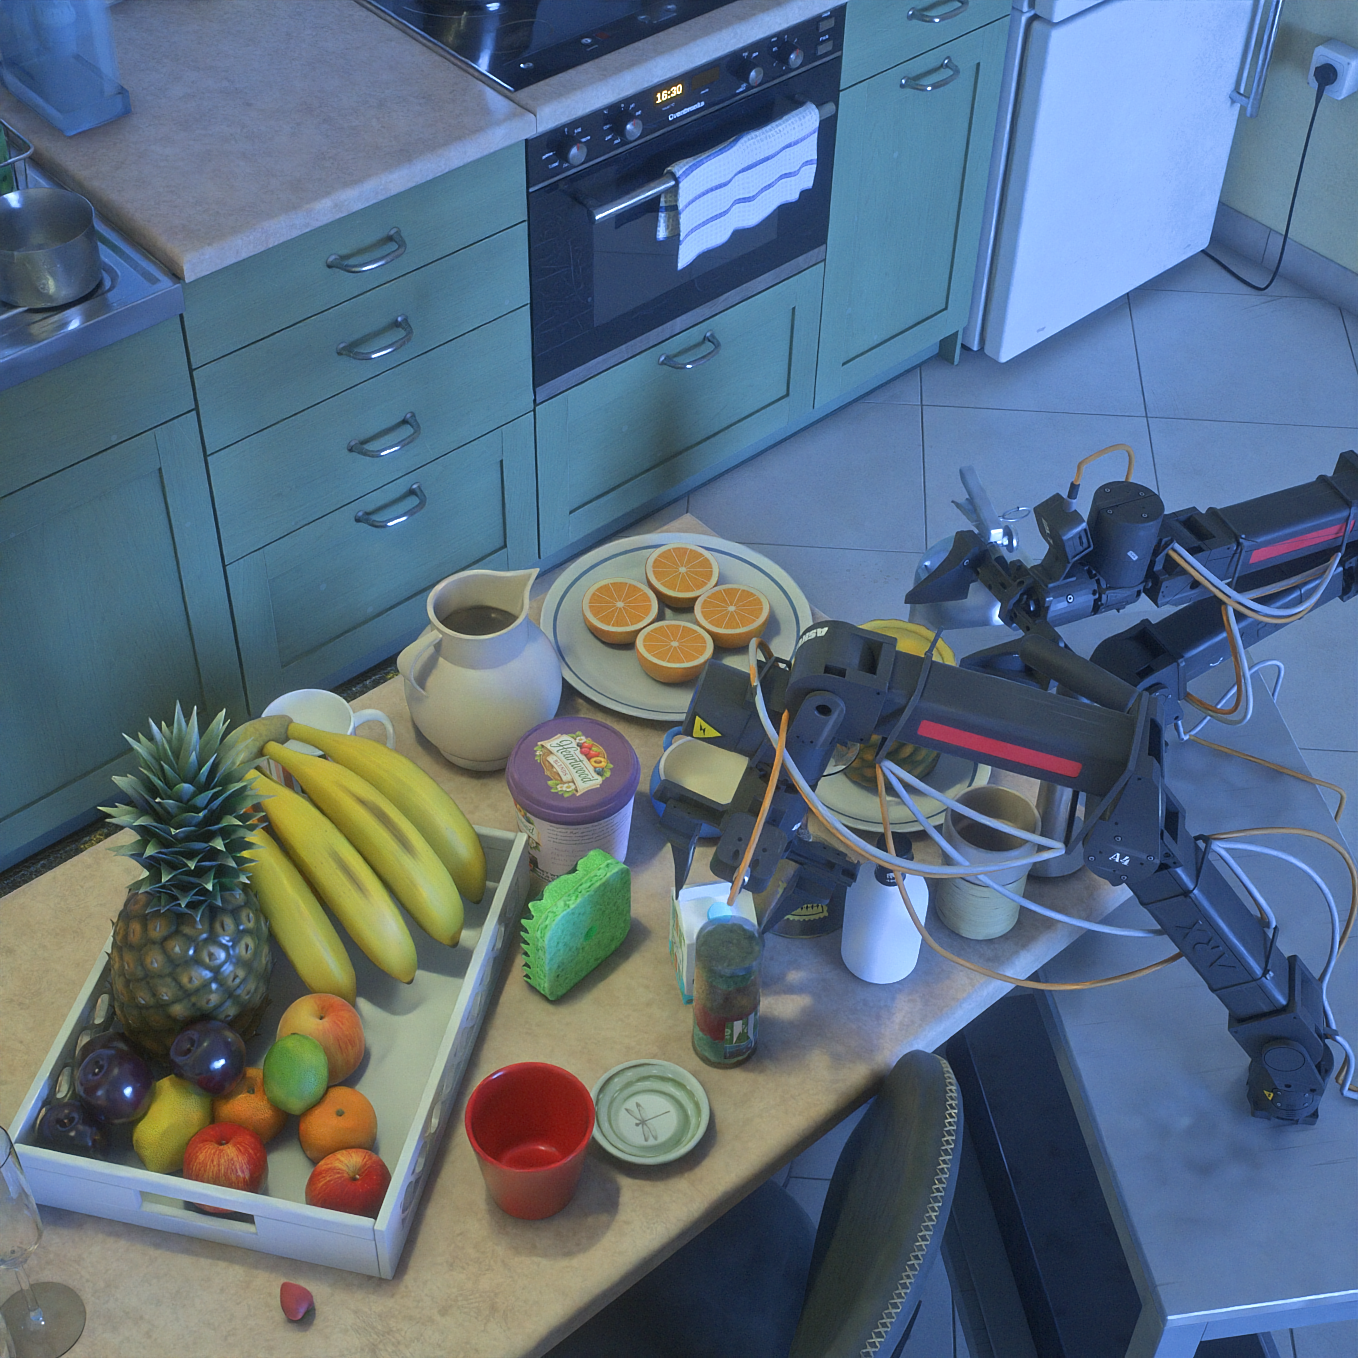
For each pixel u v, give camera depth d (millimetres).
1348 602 3481
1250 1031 1717
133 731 2963
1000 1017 2482
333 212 2653
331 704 1899
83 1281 1583
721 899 1727
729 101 3072
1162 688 1993
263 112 2781
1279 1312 1694
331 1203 1565
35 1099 1613
